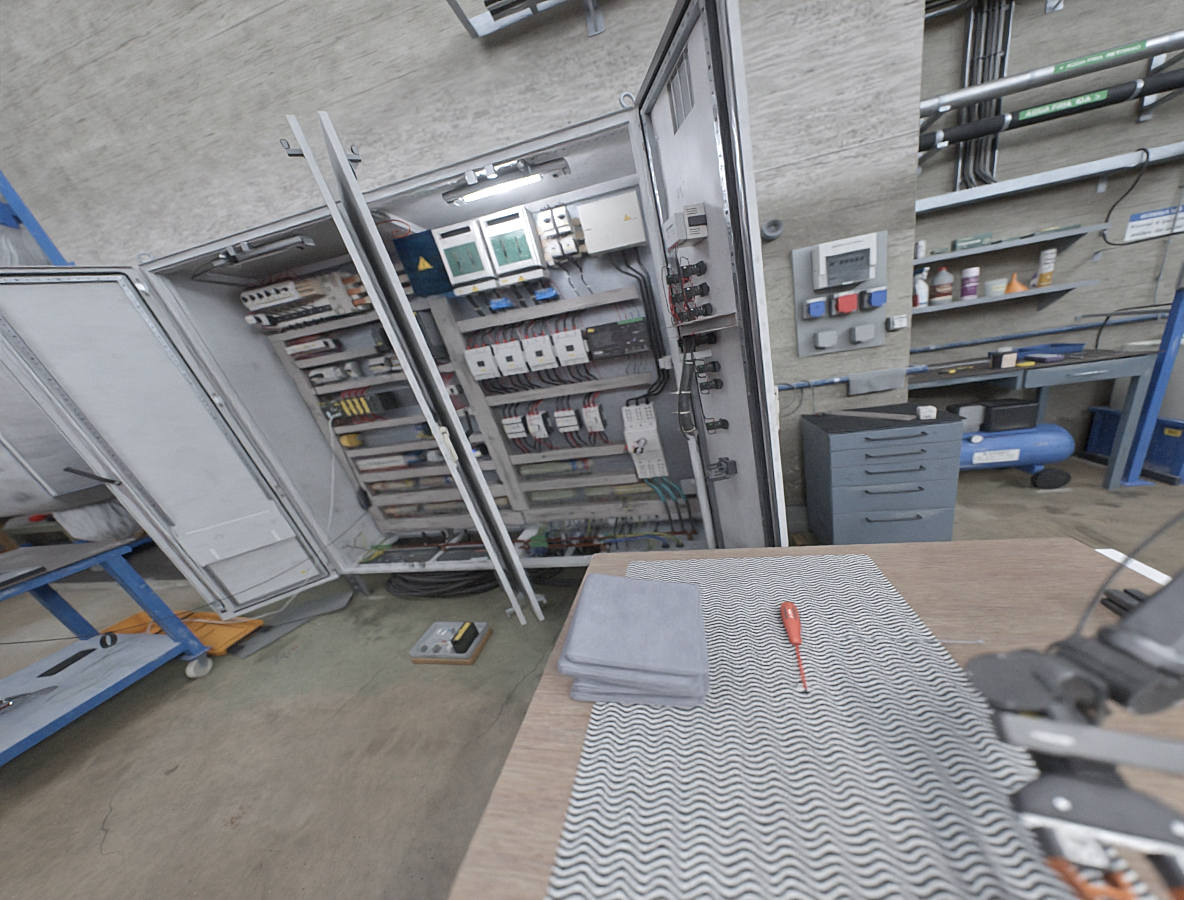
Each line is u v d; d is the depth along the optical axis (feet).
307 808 3.734
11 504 7.701
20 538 10.997
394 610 6.812
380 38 5.229
